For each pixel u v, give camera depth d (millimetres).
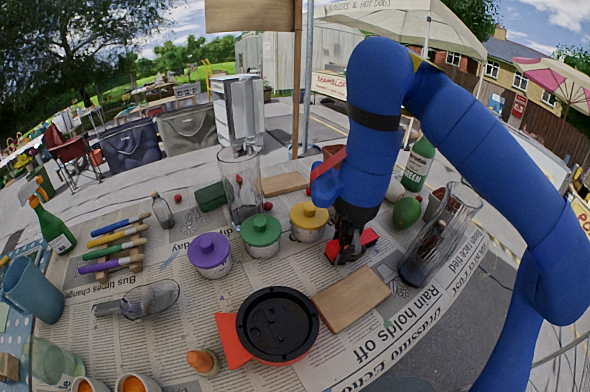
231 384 208
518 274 131
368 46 146
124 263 322
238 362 203
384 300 314
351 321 276
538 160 962
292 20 829
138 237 390
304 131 1639
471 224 451
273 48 4411
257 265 379
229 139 2028
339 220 354
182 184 1830
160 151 2271
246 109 1839
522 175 94
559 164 734
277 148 2422
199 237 361
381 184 242
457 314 823
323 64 5186
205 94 5976
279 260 390
